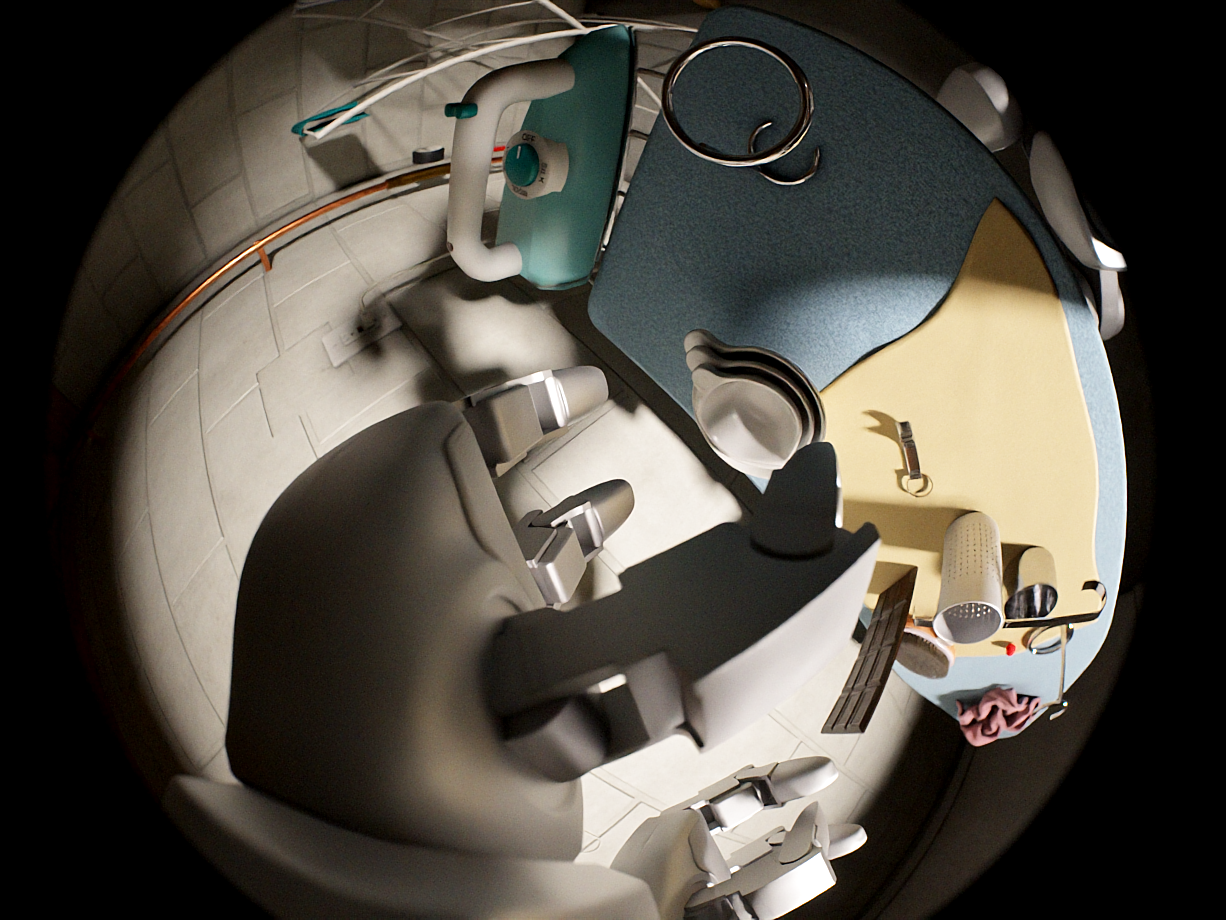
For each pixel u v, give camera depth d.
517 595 0.052
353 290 0.414
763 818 0.253
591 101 0.132
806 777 0.082
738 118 0.109
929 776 0.302
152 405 0.184
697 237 0.199
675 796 0.261
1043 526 0.074
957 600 0.109
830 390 0.201
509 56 0.429
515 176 0.188
